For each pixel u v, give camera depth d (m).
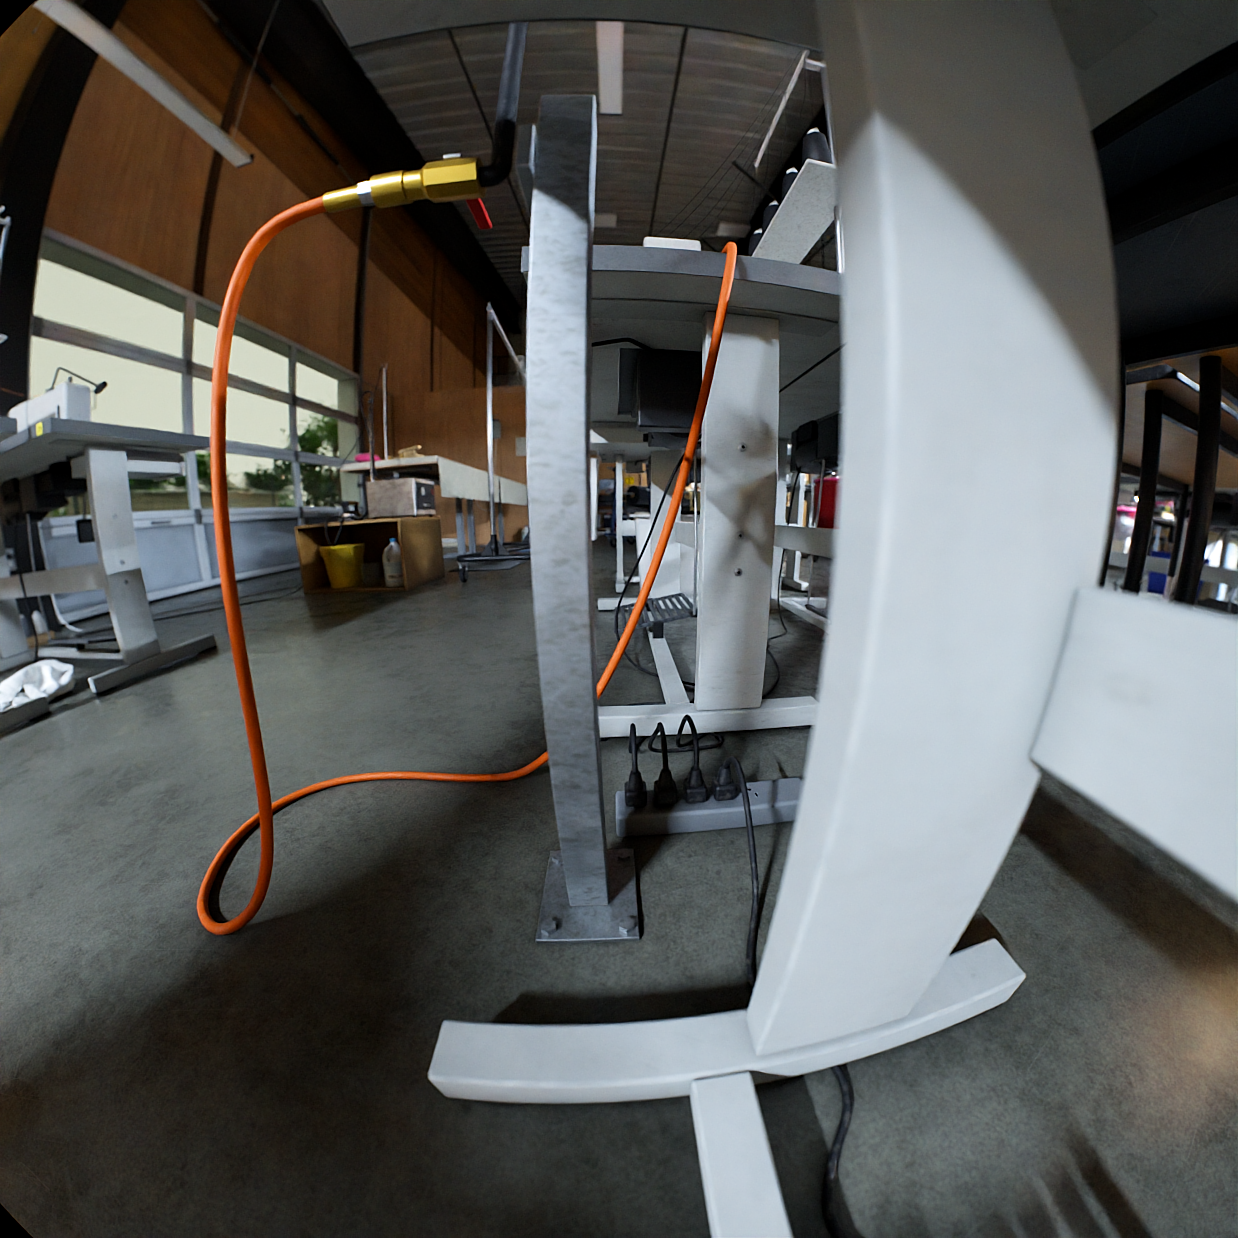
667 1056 0.199
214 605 1.811
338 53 1.865
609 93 1.022
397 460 2.457
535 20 0.122
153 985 0.181
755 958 0.311
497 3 0.106
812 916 0.154
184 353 1.903
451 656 1.100
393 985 0.260
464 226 5.966
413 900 0.352
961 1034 0.213
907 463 0.105
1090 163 0.077
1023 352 0.098
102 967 0.169
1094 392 0.104
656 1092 0.189
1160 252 0.197
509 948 0.315
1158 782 0.087
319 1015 0.217
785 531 1.317
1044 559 0.119
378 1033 0.218
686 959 0.313
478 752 0.641
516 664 1.051
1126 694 0.102
